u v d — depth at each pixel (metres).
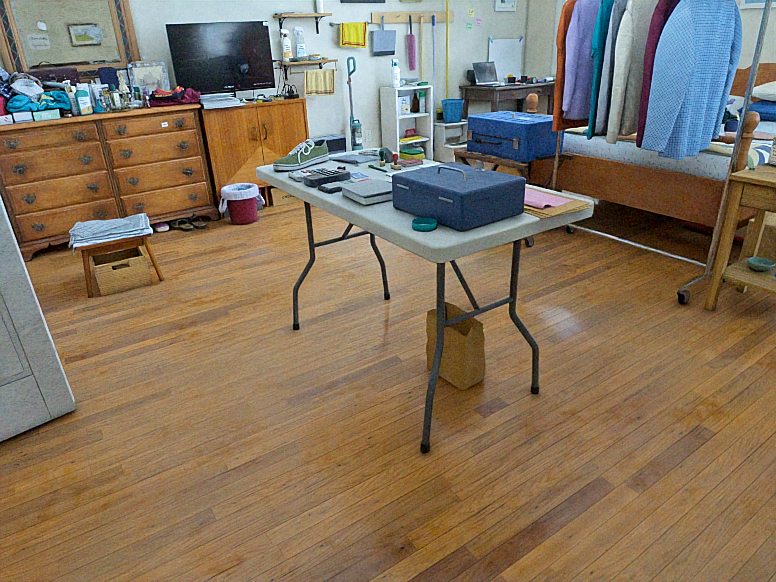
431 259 1.257
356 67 4.785
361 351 2.208
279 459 1.648
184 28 3.698
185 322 2.509
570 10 2.542
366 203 1.561
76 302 2.767
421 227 1.330
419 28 5.002
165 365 2.171
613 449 1.621
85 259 2.737
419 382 1.990
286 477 1.577
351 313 2.521
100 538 1.395
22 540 1.394
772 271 2.311
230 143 3.867
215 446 1.713
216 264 3.171
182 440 1.746
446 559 1.302
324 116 4.779
